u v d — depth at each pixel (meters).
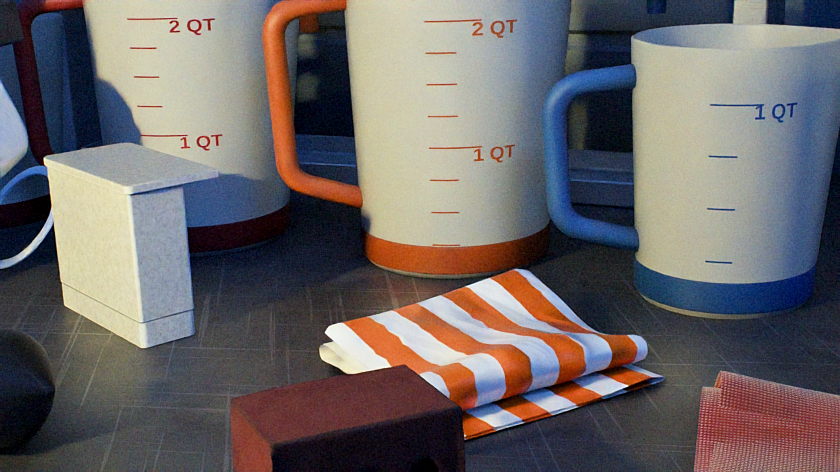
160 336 0.680
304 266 0.810
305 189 0.793
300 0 0.760
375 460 0.455
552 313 0.657
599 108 1.090
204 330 0.700
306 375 0.632
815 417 0.527
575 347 0.596
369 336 0.625
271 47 0.764
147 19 0.785
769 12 0.852
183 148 0.811
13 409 0.537
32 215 0.920
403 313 0.652
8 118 0.705
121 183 0.653
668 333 0.673
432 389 0.481
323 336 0.685
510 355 0.580
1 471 0.539
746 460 0.510
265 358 0.656
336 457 0.448
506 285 0.676
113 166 0.693
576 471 0.522
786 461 0.508
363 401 0.471
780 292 0.686
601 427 0.562
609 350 0.602
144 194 0.656
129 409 0.598
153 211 0.661
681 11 1.040
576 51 1.084
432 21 0.722
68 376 0.641
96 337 0.695
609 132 1.093
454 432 0.466
